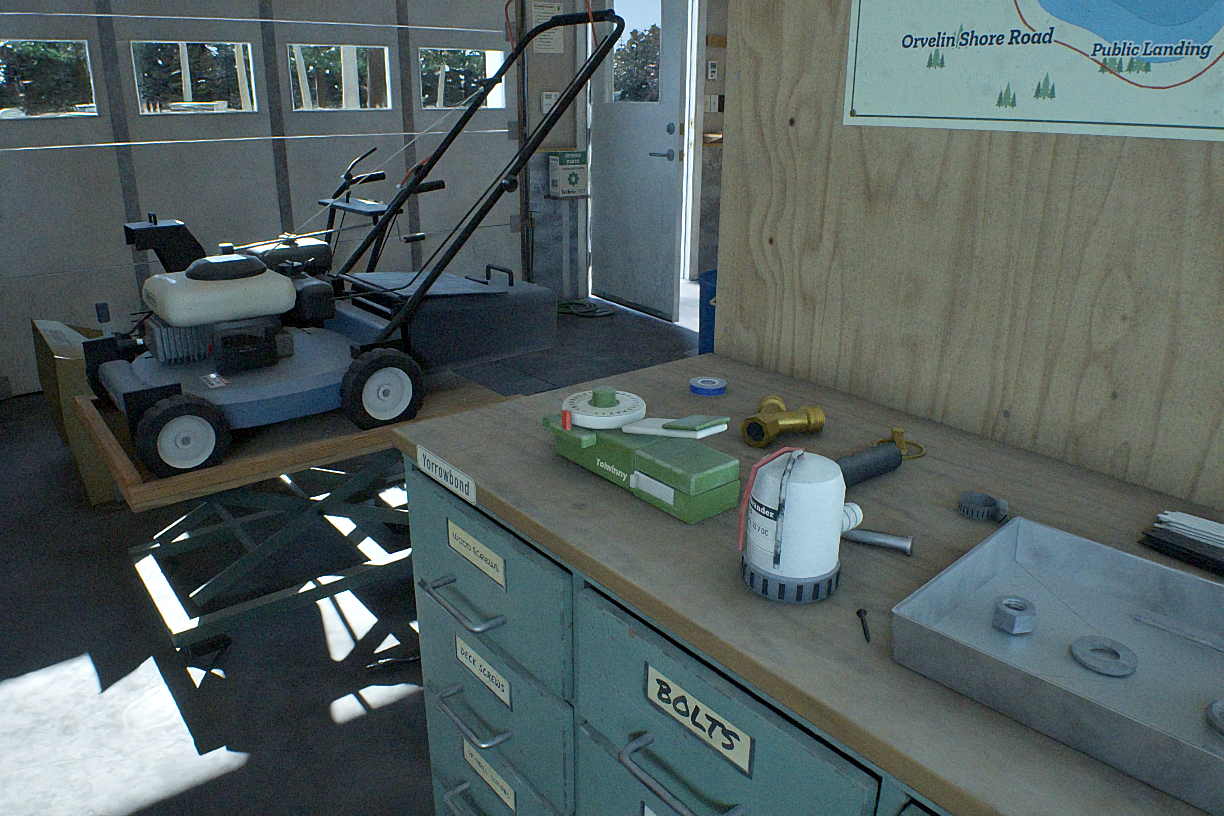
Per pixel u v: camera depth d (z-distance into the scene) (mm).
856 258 942
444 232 4851
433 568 866
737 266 1081
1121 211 721
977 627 542
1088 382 773
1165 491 739
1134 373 740
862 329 955
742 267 1075
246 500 1985
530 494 729
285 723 1793
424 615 912
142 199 3838
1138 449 750
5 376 3673
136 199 3820
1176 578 544
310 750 1719
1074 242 757
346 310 2203
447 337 2192
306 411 1889
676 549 642
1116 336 746
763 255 1044
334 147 4331
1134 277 724
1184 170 676
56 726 1762
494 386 3928
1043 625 543
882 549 643
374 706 1851
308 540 2549
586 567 639
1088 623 545
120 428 2024
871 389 962
